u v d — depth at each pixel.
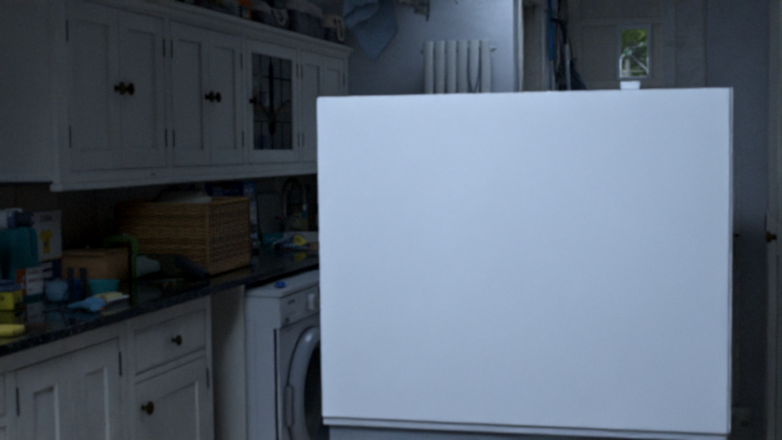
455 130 2.253
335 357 2.344
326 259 2.334
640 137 2.170
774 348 3.560
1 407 2.632
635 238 2.185
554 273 2.226
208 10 4.225
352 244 2.319
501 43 5.716
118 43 3.648
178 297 3.429
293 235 5.002
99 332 3.055
